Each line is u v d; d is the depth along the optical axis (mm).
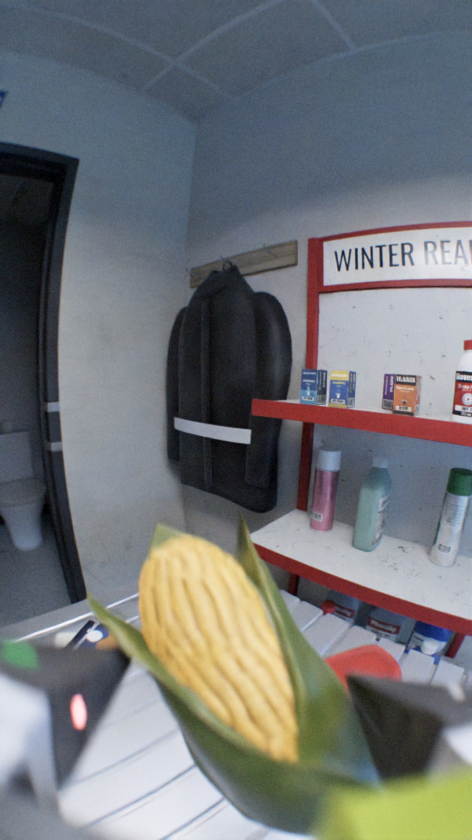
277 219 953
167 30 481
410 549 726
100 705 58
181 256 1254
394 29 386
